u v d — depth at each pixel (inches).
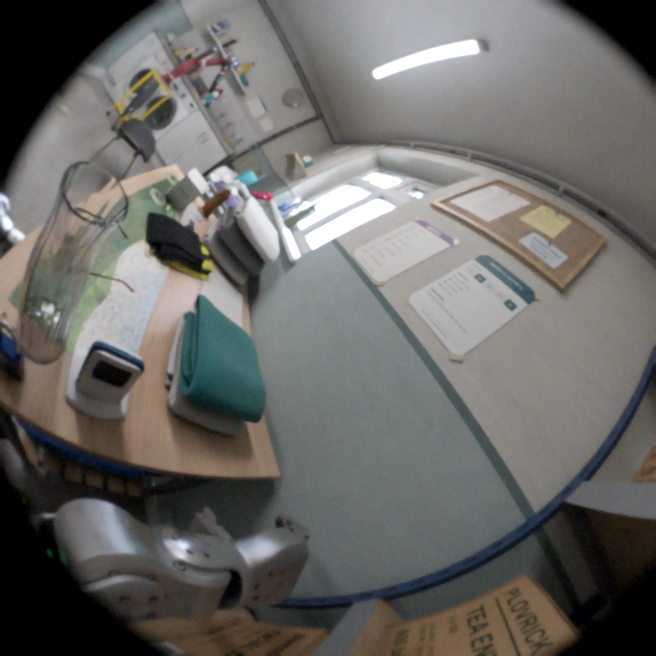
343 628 3.49
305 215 51.36
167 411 8.63
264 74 52.81
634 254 13.26
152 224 12.24
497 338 16.47
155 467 5.81
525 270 18.92
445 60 22.09
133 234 10.00
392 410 16.26
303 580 9.11
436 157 44.09
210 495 15.35
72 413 2.77
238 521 13.30
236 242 23.49
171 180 17.37
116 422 5.02
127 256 9.11
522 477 10.10
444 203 29.07
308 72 60.51
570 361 12.80
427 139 52.97
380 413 16.41
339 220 52.32
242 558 2.69
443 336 18.21
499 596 3.40
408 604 6.42
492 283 19.38
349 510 12.61
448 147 44.29
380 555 9.86
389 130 64.82
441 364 17.02
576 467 8.41
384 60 33.48
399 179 57.52
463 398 14.96
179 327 12.44
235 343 14.16
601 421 9.06
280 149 93.12
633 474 4.68
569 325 14.27
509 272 19.38
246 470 11.78
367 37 26.31
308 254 32.14
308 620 5.97
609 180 14.55
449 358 16.96
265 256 26.70
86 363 3.38
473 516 9.85
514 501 9.33
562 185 23.52
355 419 16.72
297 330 23.99
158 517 13.66
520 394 13.42
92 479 7.42
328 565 9.92
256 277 33.86
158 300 11.67
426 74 30.09
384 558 9.63
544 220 21.32
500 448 11.95
